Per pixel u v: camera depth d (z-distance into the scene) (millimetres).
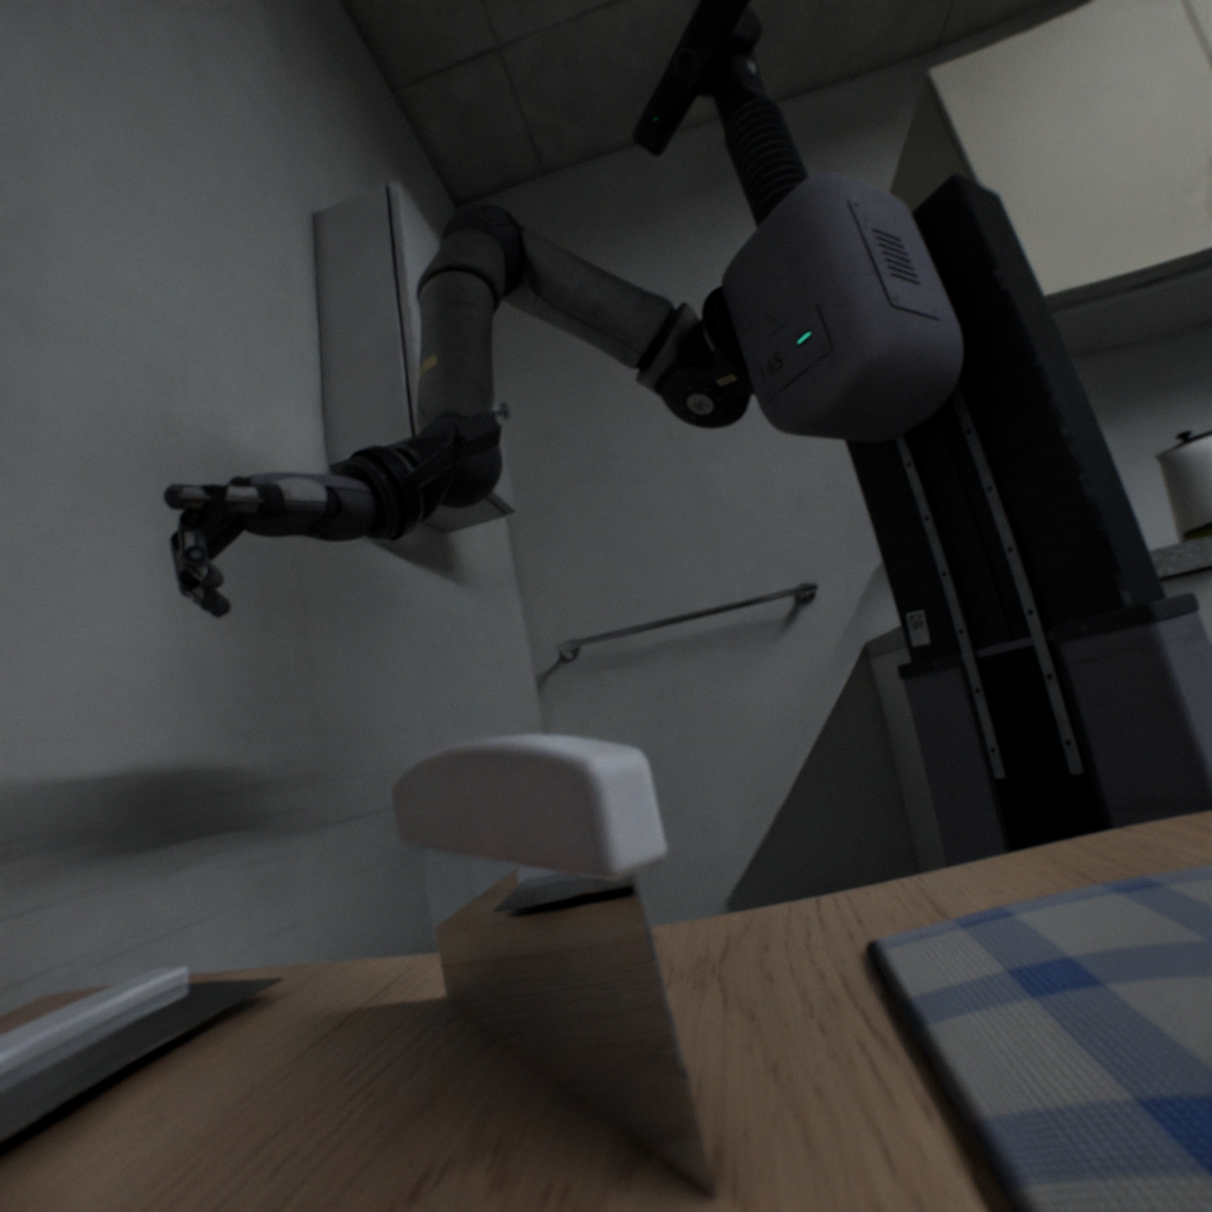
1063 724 493
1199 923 140
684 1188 105
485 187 1753
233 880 492
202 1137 153
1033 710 520
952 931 172
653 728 1440
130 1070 203
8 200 435
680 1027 167
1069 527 484
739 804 1376
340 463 806
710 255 1604
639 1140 119
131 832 414
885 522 657
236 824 513
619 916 121
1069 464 478
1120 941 140
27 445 404
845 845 1316
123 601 454
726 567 1465
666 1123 111
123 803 414
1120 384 1346
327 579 752
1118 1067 104
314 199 910
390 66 1357
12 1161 167
